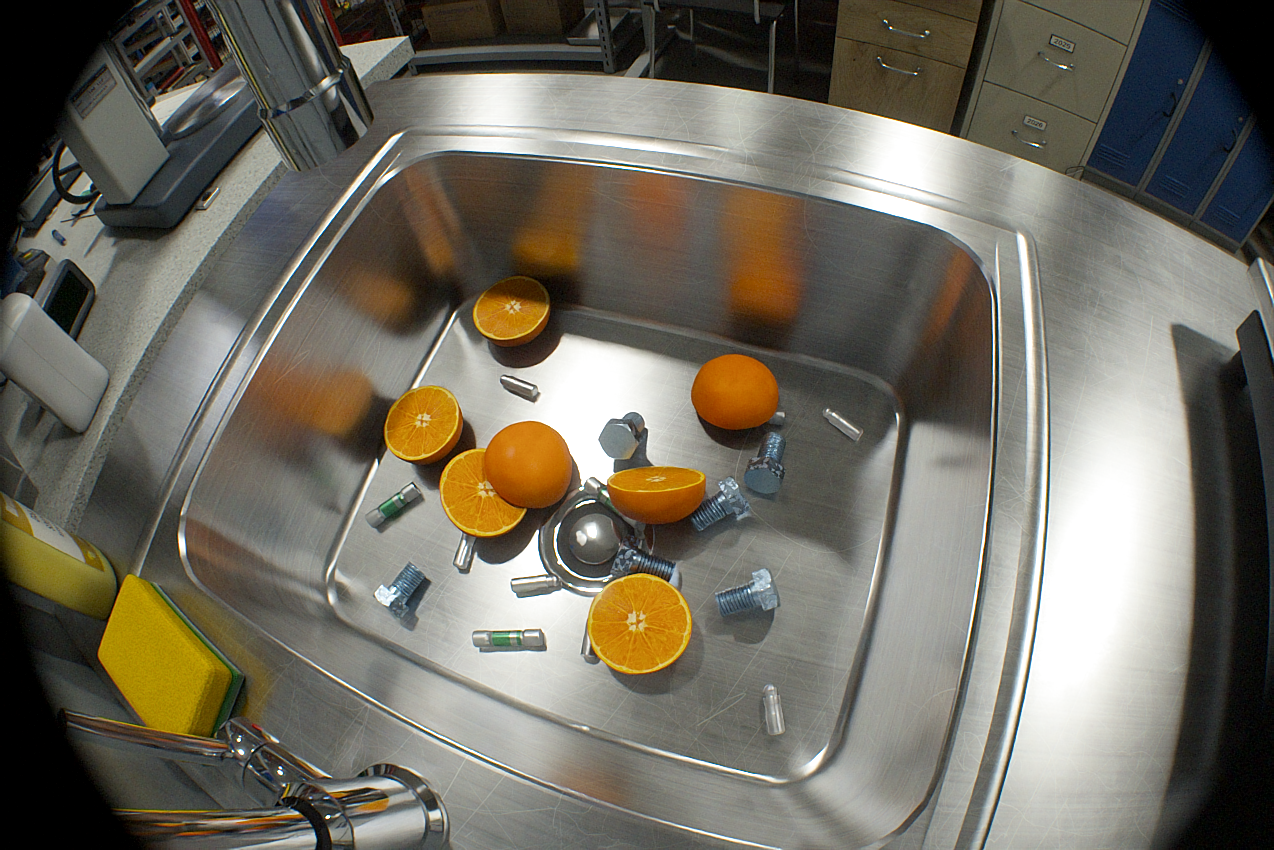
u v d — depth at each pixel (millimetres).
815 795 314
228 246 424
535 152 420
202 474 318
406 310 504
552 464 447
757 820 255
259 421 365
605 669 411
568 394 520
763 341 519
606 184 423
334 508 459
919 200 370
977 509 283
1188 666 211
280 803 163
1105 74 1157
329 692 249
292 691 249
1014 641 236
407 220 471
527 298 533
